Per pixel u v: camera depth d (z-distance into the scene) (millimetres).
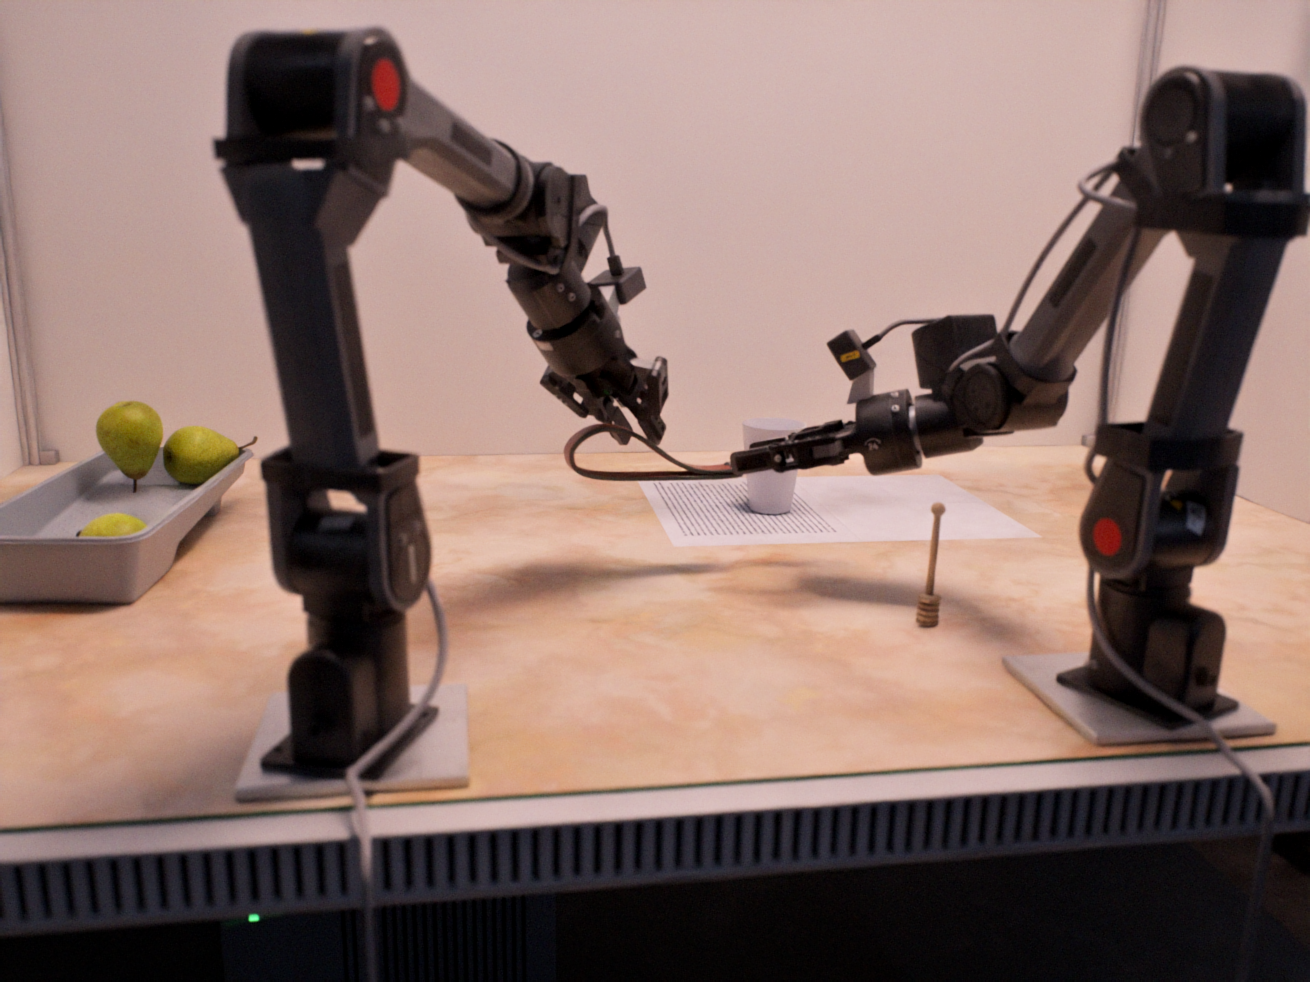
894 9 1544
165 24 1401
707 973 1276
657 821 686
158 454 1305
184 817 663
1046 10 1578
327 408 654
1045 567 1156
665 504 1363
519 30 1471
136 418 1185
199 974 1256
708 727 789
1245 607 1051
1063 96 1614
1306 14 1322
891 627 983
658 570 1121
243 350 1515
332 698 687
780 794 707
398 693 732
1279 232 706
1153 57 1603
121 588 987
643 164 1540
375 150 622
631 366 1008
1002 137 1614
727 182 1565
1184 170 715
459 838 663
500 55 1475
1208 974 1291
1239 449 788
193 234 1468
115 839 642
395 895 664
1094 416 1750
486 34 1466
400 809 680
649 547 1194
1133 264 822
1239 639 972
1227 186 1466
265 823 662
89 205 1439
